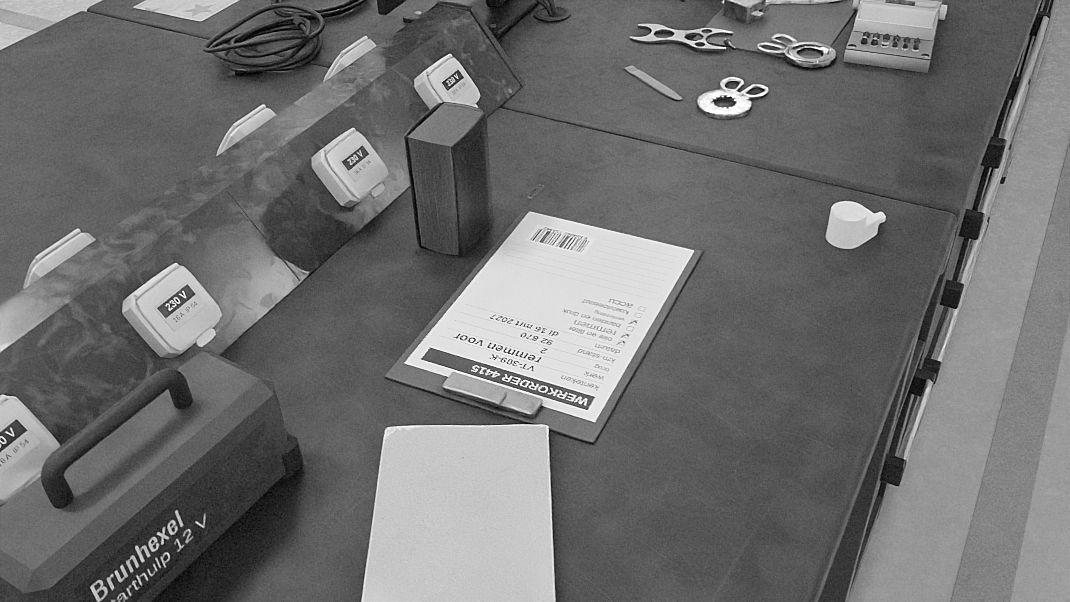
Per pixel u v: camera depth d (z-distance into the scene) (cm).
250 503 88.6
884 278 112.5
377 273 116.2
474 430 94.2
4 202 130.5
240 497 87.0
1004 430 228.7
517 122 142.2
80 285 98.9
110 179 134.0
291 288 114.1
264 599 82.7
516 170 132.4
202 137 141.8
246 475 86.8
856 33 155.7
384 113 130.4
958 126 137.4
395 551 83.7
